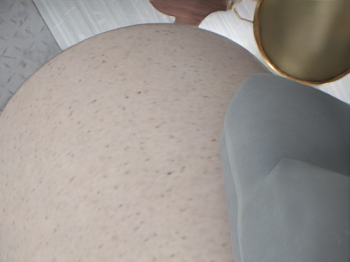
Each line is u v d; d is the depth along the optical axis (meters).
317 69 0.385
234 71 0.117
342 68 0.390
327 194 0.059
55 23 0.434
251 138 0.074
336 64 0.381
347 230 0.056
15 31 1.182
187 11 0.404
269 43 0.392
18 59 1.195
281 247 0.057
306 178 0.060
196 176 0.093
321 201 0.058
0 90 1.219
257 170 0.070
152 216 0.090
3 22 1.182
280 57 0.391
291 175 0.060
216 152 0.096
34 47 1.182
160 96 0.109
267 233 0.060
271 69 0.410
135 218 0.092
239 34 0.408
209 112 0.104
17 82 1.207
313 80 0.402
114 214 0.094
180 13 0.405
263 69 0.128
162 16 0.416
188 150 0.097
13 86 1.211
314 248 0.053
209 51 0.122
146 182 0.095
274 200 0.061
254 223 0.064
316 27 0.368
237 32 0.408
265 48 0.402
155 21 0.418
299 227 0.055
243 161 0.074
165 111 0.105
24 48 1.187
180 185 0.092
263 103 0.078
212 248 0.083
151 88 0.111
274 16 0.380
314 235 0.054
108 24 0.426
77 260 0.094
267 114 0.076
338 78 0.396
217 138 0.098
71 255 0.096
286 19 0.374
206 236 0.085
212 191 0.090
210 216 0.087
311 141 0.074
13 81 1.209
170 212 0.090
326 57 0.376
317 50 0.374
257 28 0.404
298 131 0.074
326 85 0.404
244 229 0.066
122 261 0.088
